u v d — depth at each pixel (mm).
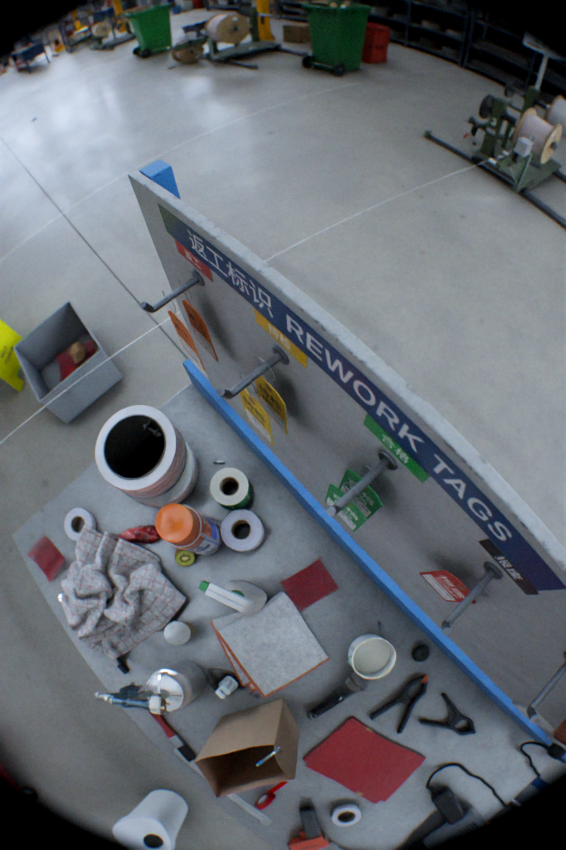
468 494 262
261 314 362
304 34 4167
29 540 913
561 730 314
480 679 654
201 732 722
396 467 339
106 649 769
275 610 831
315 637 811
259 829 594
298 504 931
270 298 320
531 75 3504
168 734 707
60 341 2008
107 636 777
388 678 759
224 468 905
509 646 390
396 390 262
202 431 1012
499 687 587
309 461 601
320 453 519
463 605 289
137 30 4016
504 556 270
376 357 271
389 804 609
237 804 631
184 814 1089
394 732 701
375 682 758
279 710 667
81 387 1801
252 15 3610
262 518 923
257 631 814
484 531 275
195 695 694
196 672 745
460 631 543
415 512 376
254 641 805
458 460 248
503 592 312
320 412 413
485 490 240
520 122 1959
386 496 417
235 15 3156
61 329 1956
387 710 727
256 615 820
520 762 608
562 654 272
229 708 748
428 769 645
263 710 700
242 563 884
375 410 303
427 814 580
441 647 741
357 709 734
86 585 808
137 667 788
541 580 239
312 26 3050
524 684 436
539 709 453
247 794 646
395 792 625
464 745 662
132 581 812
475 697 714
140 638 814
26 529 925
